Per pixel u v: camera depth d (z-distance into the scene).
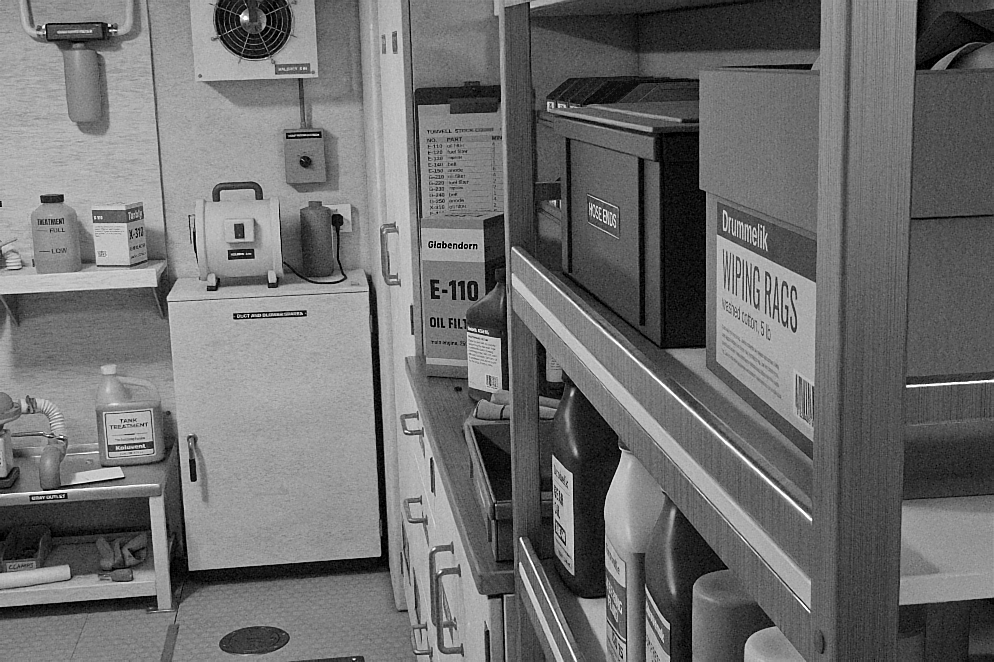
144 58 3.962
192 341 3.810
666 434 0.853
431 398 2.418
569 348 1.168
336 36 4.041
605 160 1.236
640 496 1.188
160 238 4.067
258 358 3.843
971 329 0.698
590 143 1.268
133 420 3.994
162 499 3.755
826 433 0.574
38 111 3.952
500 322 2.304
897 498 0.571
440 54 2.663
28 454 4.130
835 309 0.557
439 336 2.558
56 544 4.174
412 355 2.835
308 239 4.018
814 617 0.601
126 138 3.999
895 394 0.562
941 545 0.649
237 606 3.830
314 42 3.841
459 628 2.006
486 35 2.667
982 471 0.714
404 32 2.648
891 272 0.551
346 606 3.807
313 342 3.855
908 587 0.613
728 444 0.725
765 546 0.669
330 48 4.045
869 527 0.572
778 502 0.646
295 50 3.838
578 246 1.374
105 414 3.979
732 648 0.924
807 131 0.749
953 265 0.691
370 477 3.953
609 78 2.554
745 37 2.044
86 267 3.965
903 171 0.544
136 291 4.088
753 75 0.845
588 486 1.413
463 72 2.675
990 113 0.673
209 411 3.854
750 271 0.889
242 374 3.846
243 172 4.081
